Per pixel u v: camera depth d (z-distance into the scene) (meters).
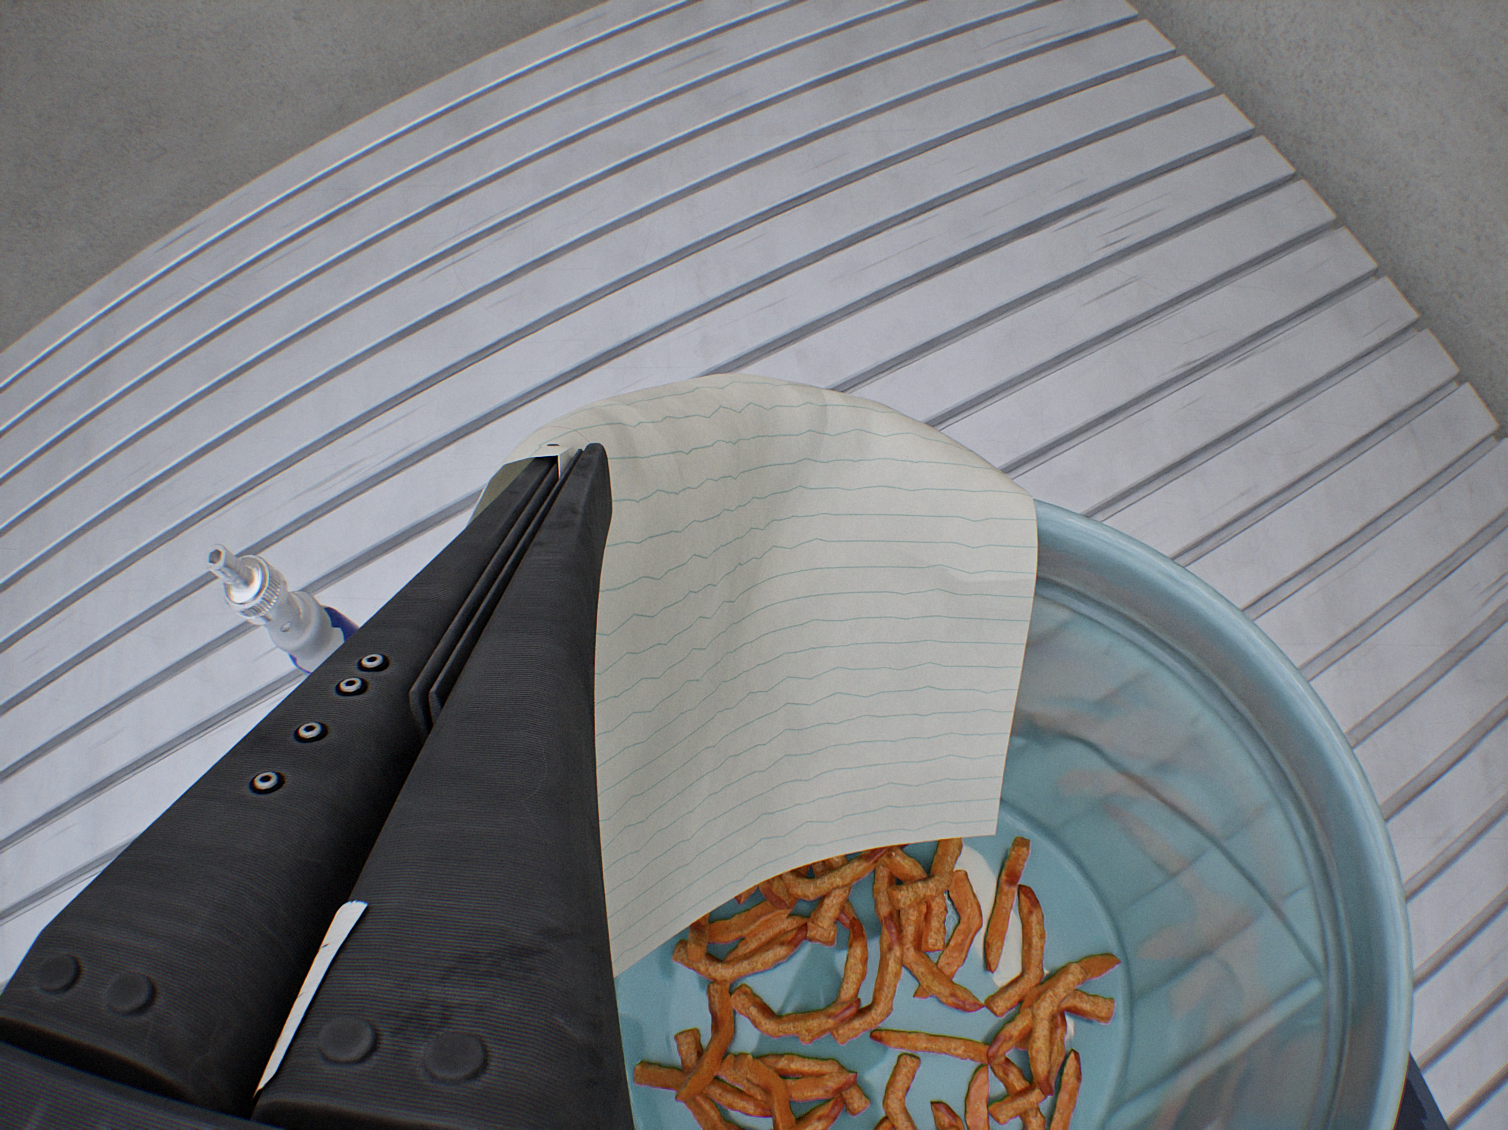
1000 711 0.344
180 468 0.699
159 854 0.086
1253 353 0.652
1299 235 0.686
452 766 0.100
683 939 0.531
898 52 0.778
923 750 0.345
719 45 0.788
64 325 0.757
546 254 0.725
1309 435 0.628
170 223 1.514
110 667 0.637
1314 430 0.628
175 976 0.073
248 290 0.742
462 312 0.711
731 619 0.281
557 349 0.692
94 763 0.612
